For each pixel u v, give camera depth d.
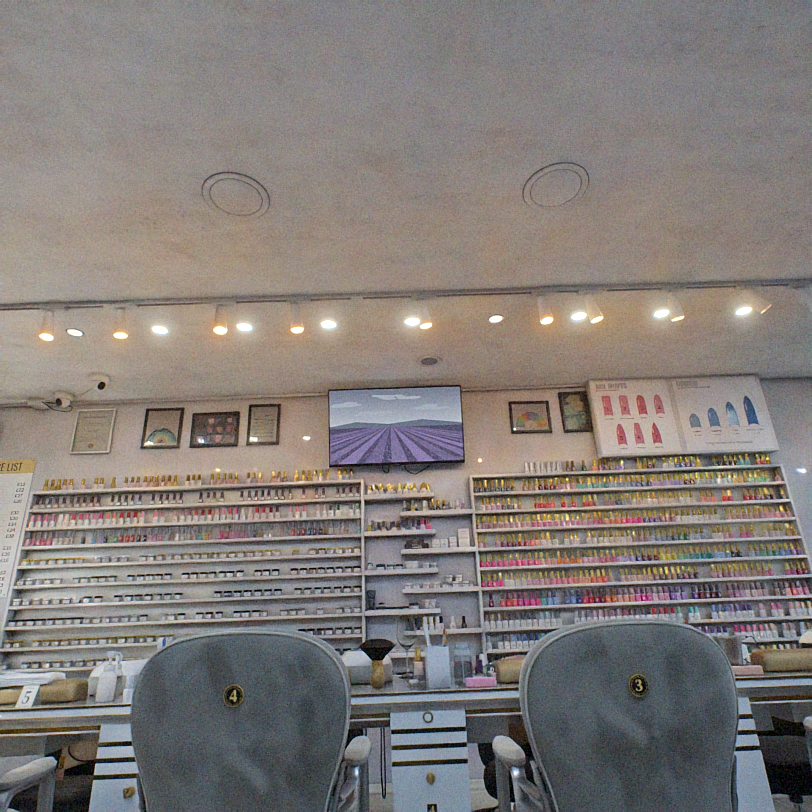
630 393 3.673
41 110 1.625
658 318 2.948
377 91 1.608
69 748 1.984
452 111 1.682
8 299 2.544
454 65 1.541
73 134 1.708
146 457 3.600
